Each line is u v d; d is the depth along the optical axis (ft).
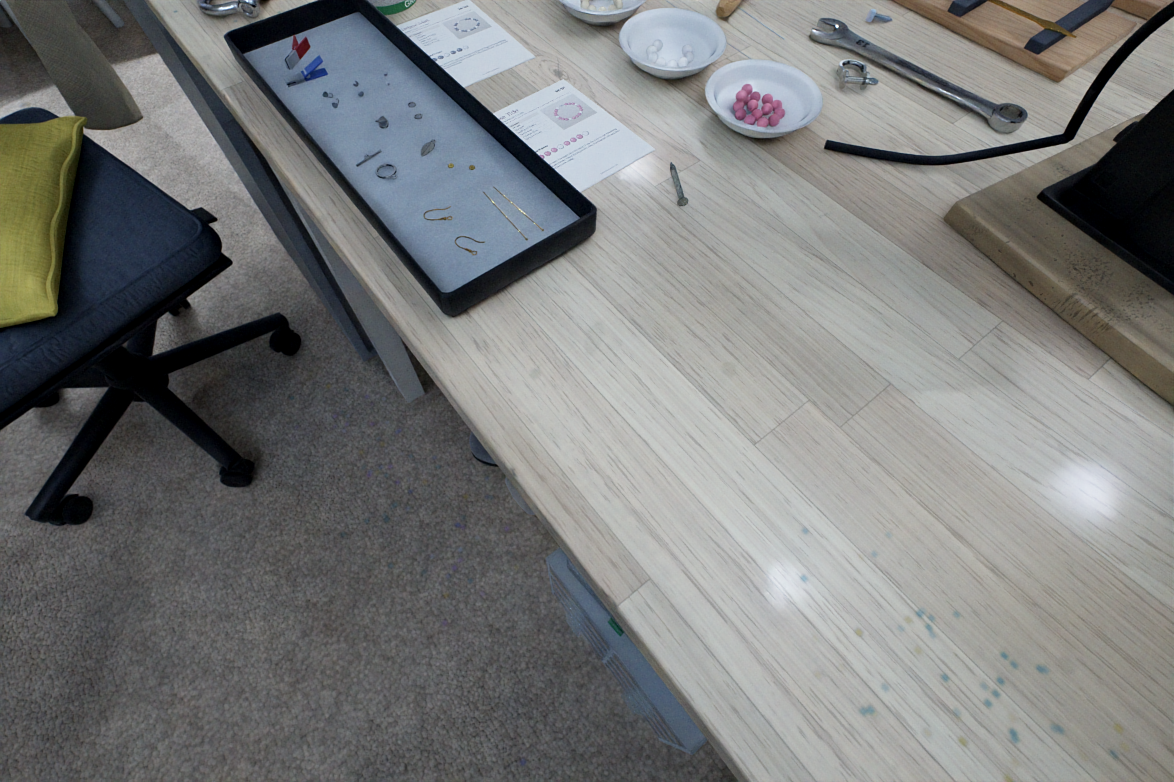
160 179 4.792
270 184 2.491
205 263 2.617
